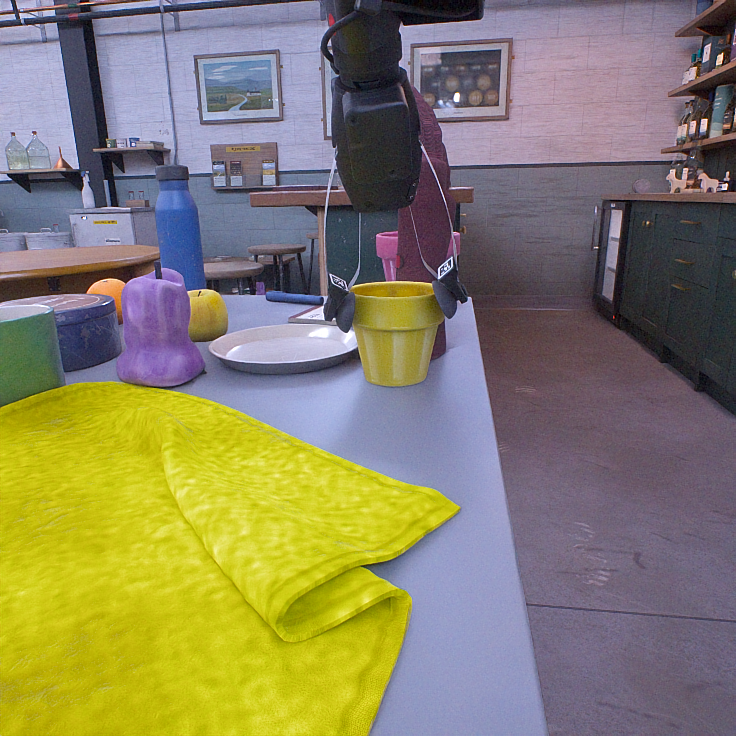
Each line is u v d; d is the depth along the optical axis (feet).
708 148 11.753
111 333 2.233
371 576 0.868
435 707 0.689
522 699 0.697
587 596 4.320
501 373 9.768
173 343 1.909
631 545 4.932
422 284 1.963
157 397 1.772
